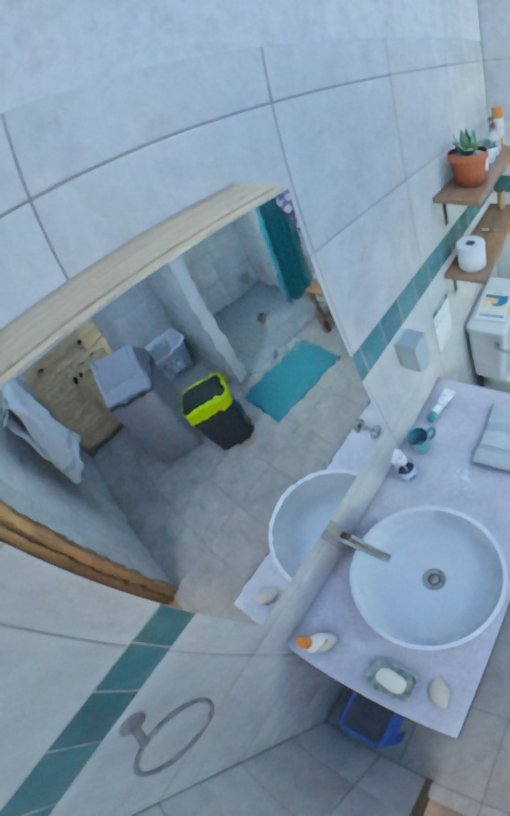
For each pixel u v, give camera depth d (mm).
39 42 158
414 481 886
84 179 240
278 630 361
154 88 315
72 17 187
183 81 354
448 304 1350
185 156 374
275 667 295
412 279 1050
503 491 835
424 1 981
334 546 627
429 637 411
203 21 363
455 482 878
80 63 213
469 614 479
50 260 199
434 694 280
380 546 645
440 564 620
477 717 381
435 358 1256
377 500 822
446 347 1360
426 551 656
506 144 1731
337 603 502
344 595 528
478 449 952
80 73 216
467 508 793
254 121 483
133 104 290
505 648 659
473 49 1438
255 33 455
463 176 1170
